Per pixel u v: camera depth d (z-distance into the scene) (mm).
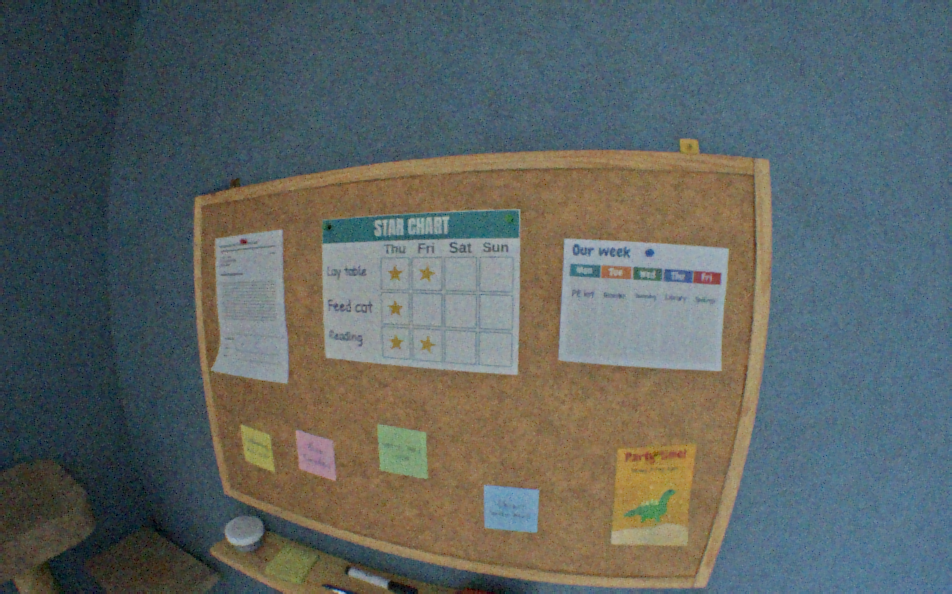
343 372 509
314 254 505
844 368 339
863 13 268
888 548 312
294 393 539
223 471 609
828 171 325
